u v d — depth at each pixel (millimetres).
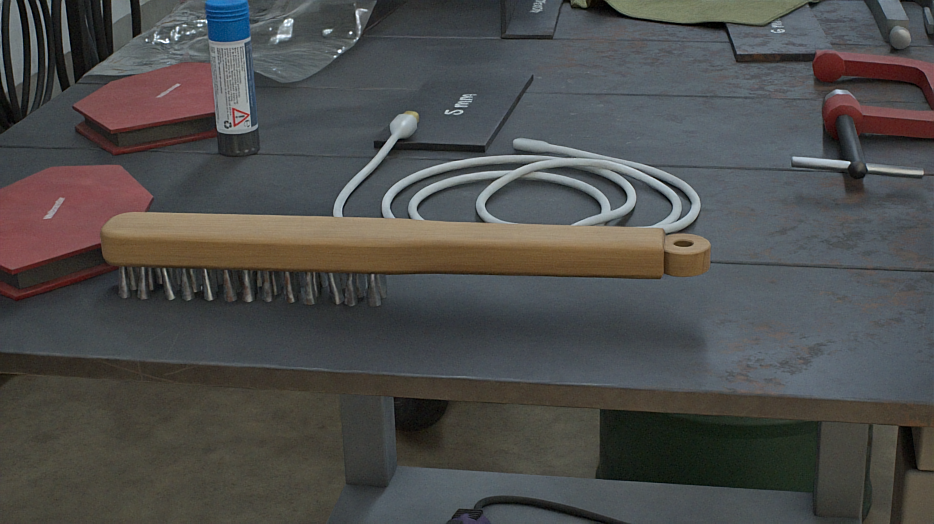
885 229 825
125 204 848
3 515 2209
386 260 740
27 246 796
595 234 734
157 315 754
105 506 2224
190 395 2535
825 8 1272
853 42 1173
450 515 1734
